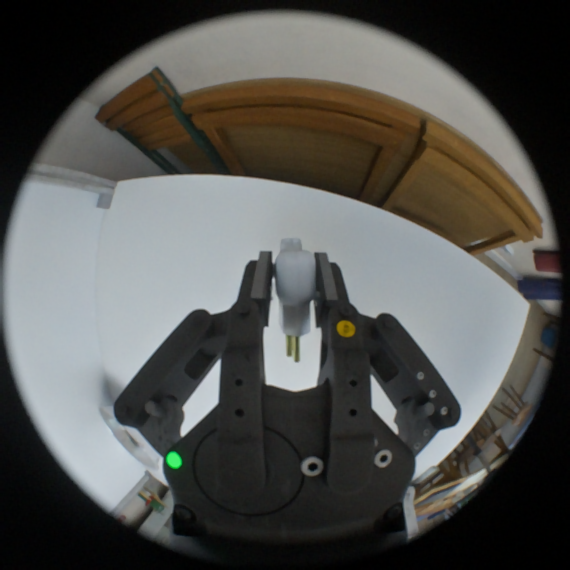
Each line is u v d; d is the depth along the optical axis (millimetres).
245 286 89
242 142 637
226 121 415
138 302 341
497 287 198
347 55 151
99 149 364
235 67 237
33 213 108
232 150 645
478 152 209
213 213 283
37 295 170
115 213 332
